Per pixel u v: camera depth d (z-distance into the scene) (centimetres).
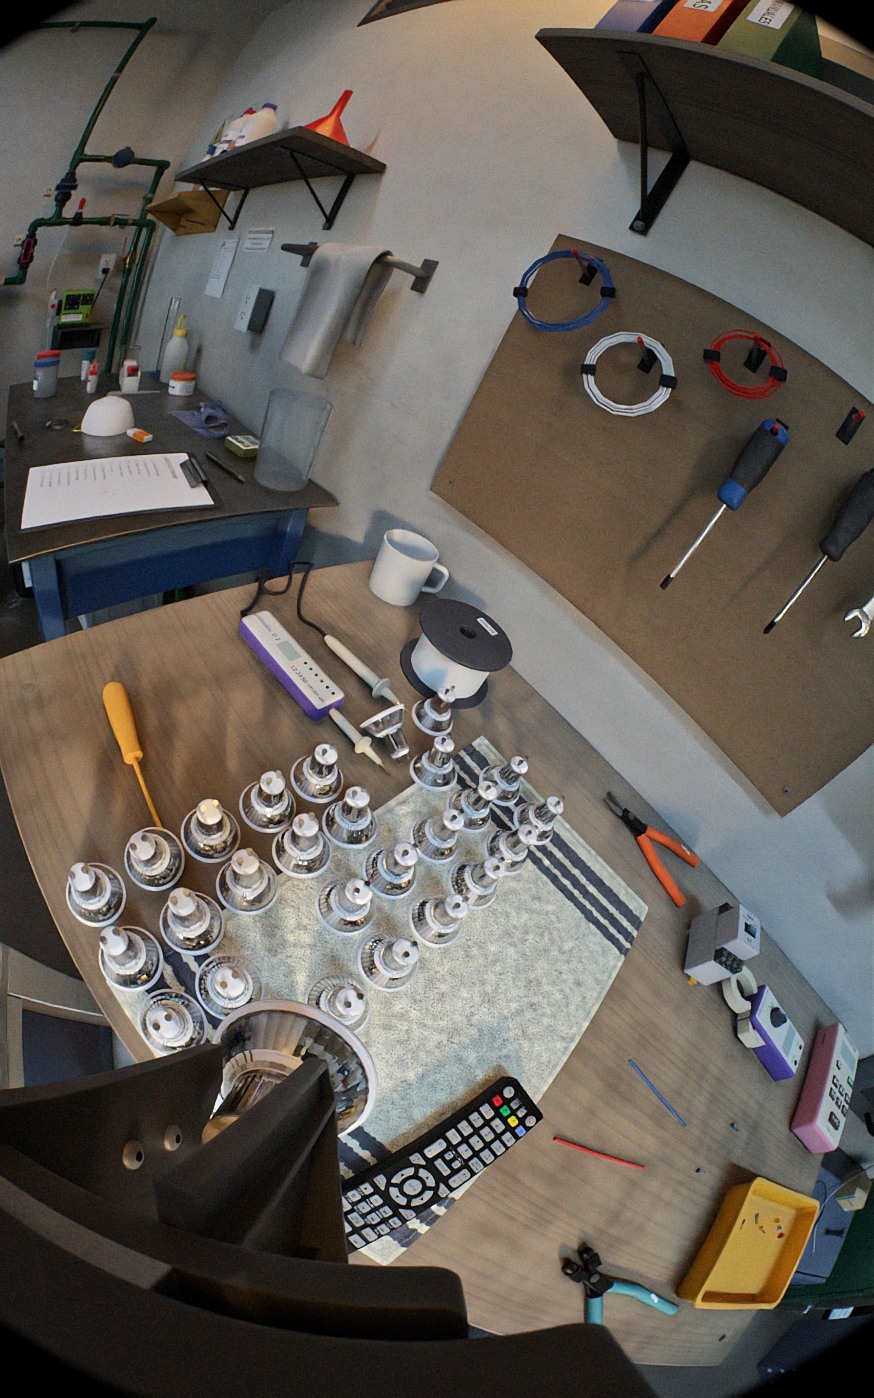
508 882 39.8
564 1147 22.8
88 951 21.5
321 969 28.2
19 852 78.0
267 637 45.5
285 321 70.7
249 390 85.0
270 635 45.9
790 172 12.3
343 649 50.6
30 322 88.1
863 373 22.9
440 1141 20.0
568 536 51.4
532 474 51.5
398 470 66.7
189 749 36.1
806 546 33.7
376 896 34.1
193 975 24.0
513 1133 21.6
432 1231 15.5
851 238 14.7
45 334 98.0
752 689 42.2
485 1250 14.6
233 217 67.9
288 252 63.2
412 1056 25.8
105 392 77.1
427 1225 15.7
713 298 29.1
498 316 46.8
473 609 57.3
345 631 55.3
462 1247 14.6
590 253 34.5
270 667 45.0
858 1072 33.6
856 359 22.7
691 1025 34.5
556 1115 25.0
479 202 39.3
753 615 39.9
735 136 12.1
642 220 29.1
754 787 46.2
